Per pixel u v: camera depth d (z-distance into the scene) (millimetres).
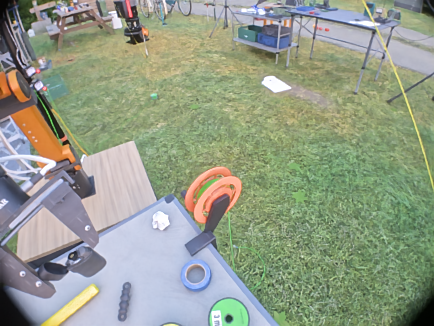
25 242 555
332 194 1414
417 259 1044
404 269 1022
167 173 1637
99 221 606
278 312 950
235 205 1403
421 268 1001
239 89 2577
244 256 1161
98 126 2168
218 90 2588
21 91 368
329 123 1995
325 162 1631
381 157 1637
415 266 1022
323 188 1456
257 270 1102
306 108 2200
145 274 444
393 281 983
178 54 3643
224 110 2230
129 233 517
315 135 1866
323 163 1626
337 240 1175
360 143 1755
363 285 997
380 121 1983
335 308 937
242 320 343
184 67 3155
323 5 2587
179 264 458
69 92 2840
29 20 7098
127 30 4152
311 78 2709
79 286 424
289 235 1225
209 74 2948
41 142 512
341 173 1547
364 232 1198
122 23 6195
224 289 417
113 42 4625
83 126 2182
